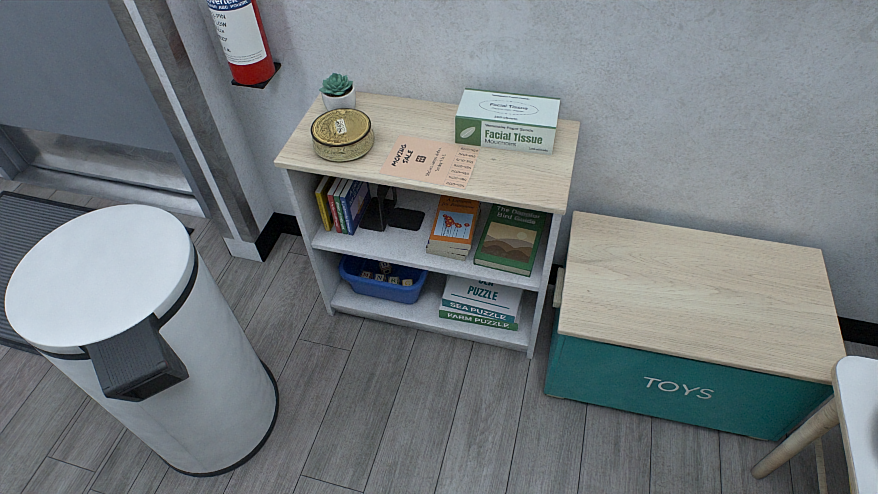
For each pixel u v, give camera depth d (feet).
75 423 5.194
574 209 5.164
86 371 3.357
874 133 3.845
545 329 5.697
